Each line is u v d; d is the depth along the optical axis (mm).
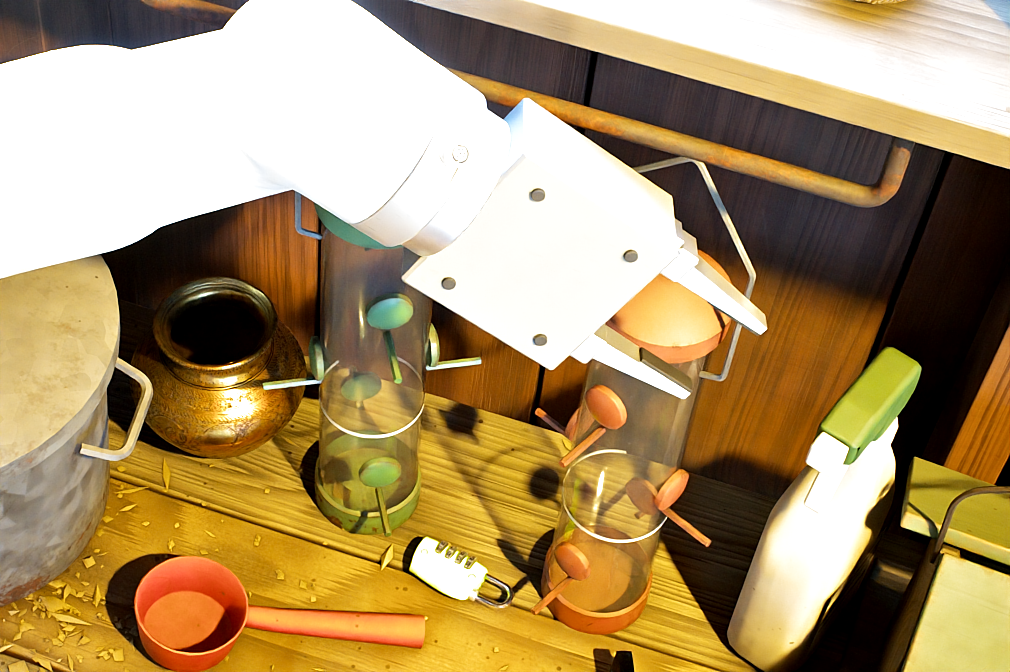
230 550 1192
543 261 770
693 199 1208
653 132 796
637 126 797
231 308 1245
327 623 1135
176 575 1144
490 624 1175
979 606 1001
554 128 762
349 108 704
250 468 1236
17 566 1116
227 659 1138
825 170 1153
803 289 1239
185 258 1415
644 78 1142
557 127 765
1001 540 1022
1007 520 1056
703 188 1197
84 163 652
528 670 1156
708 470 1419
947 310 1210
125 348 1292
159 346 1151
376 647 1156
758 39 742
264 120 699
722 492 1261
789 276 1234
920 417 1297
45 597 1150
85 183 654
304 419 1267
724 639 1185
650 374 835
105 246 686
